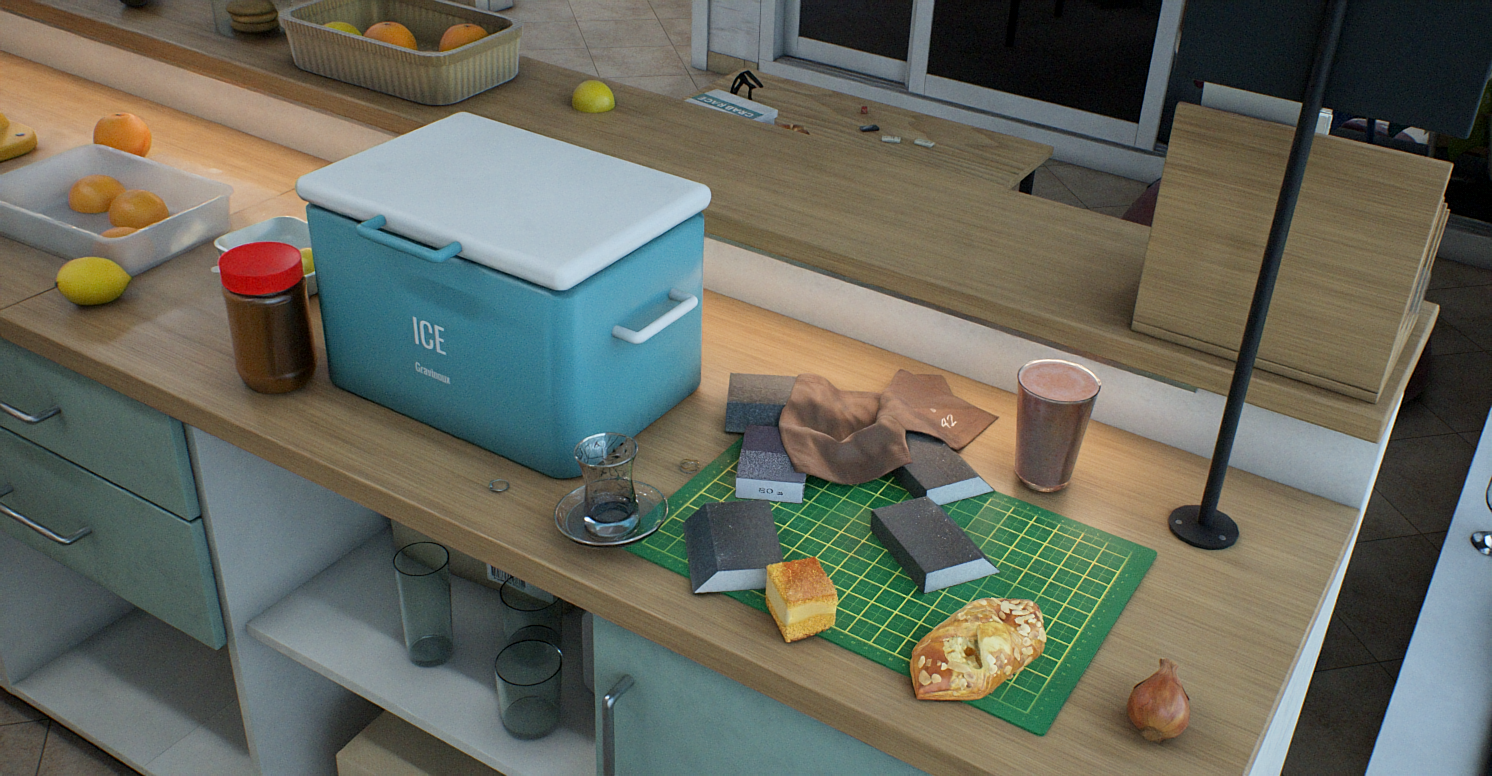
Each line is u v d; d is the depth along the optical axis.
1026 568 1.374
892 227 1.678
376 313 1.497
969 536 1.413
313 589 1.876
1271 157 1.332
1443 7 1.133
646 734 1.400
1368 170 1.291
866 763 1.246
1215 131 1.349
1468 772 1.793
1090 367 1.591
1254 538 1.440
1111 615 1.322
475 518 1.403
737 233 1.685
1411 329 1.502
